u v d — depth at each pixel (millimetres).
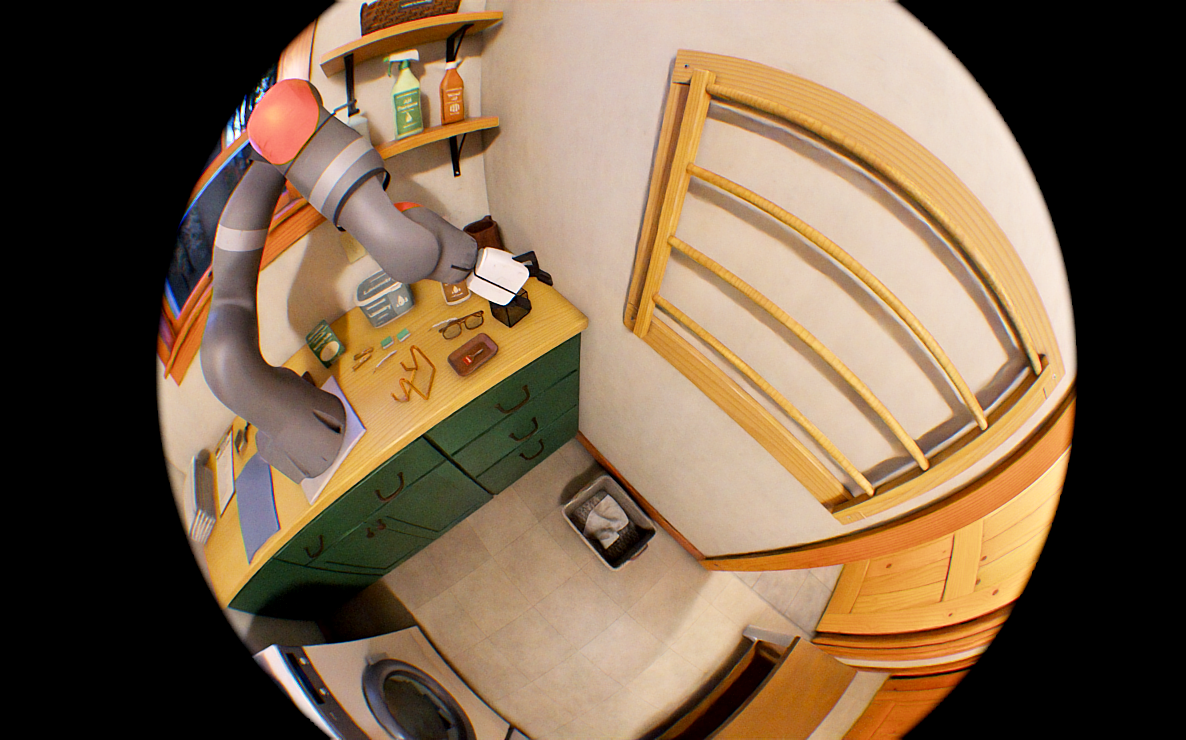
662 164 358
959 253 126
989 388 130
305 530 354
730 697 637
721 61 191
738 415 527
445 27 219
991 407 129
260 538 211
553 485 1365
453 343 680
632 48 252
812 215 264
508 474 1117
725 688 675
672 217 379
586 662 856
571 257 699
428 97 444
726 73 201
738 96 203
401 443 524
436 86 430
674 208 367
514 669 775
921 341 215
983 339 128
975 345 142
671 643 943
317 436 386
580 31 262
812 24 81
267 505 281
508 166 672
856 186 198
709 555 1092
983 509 126
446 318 727
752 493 643
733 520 780
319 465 389
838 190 219
